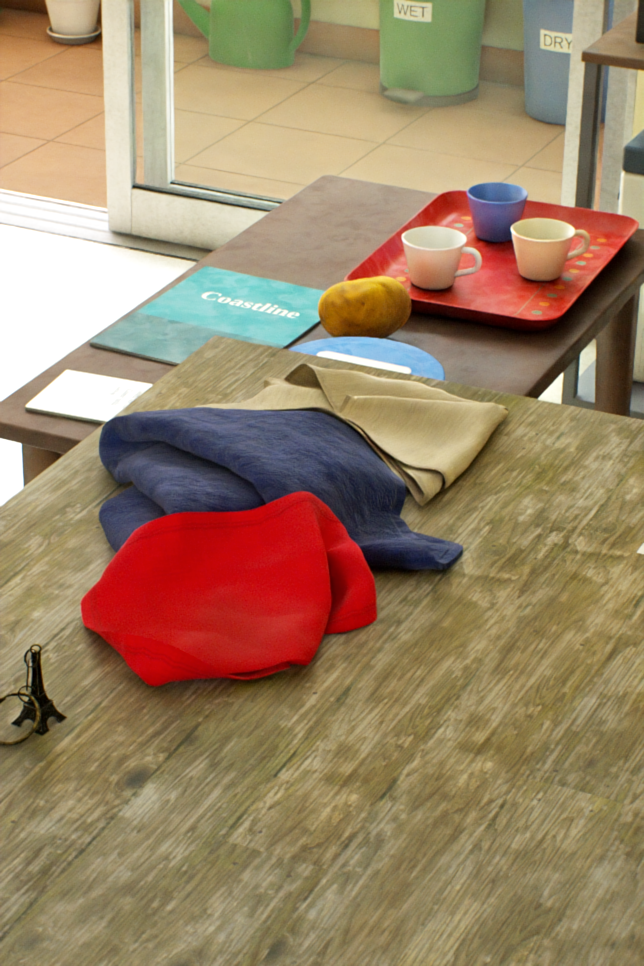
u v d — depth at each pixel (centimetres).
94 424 251.2
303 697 130.6
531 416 164.2
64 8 520.4
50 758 124.7
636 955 110.6
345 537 141.7
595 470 156.7
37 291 394.2
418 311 279.5
